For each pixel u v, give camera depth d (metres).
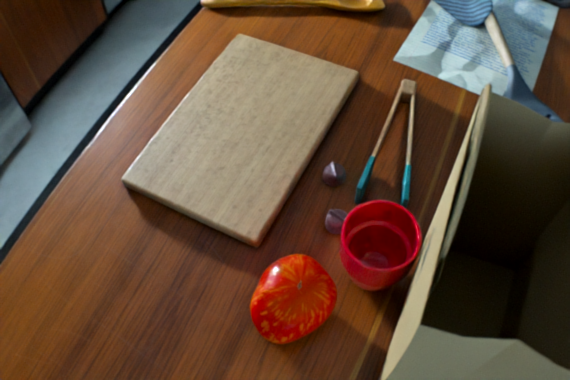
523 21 0.812
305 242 0.612
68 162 1.843
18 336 0.558
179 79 0.764
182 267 0.601
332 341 0.546
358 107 0.718
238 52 0.763
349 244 0.556
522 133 0.397
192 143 0.675
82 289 0.590
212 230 0.626
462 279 0.574
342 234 0.514
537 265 0.484
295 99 0.707
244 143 0.671
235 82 0.730
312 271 0.519
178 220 0.635
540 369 0.288
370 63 0.764
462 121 0.699
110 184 0.668
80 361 0.542
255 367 0.535
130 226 0.633
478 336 0.537
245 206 0.620
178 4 2.307
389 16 0.822
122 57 2.133
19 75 1.788
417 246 0.504
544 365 0.280
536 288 0.467
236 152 0.664
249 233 0.601
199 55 0.790
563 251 0.416
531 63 0.757
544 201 0.454
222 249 0.611
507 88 0.718
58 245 0.622
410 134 0.661
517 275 0.556
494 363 0.323
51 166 1.841
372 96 0.728
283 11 0.838
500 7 0.832
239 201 0.625
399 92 0.704
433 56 0.768
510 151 0.421
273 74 0.735
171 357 0.543
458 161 0.403
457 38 0.790
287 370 0.532
